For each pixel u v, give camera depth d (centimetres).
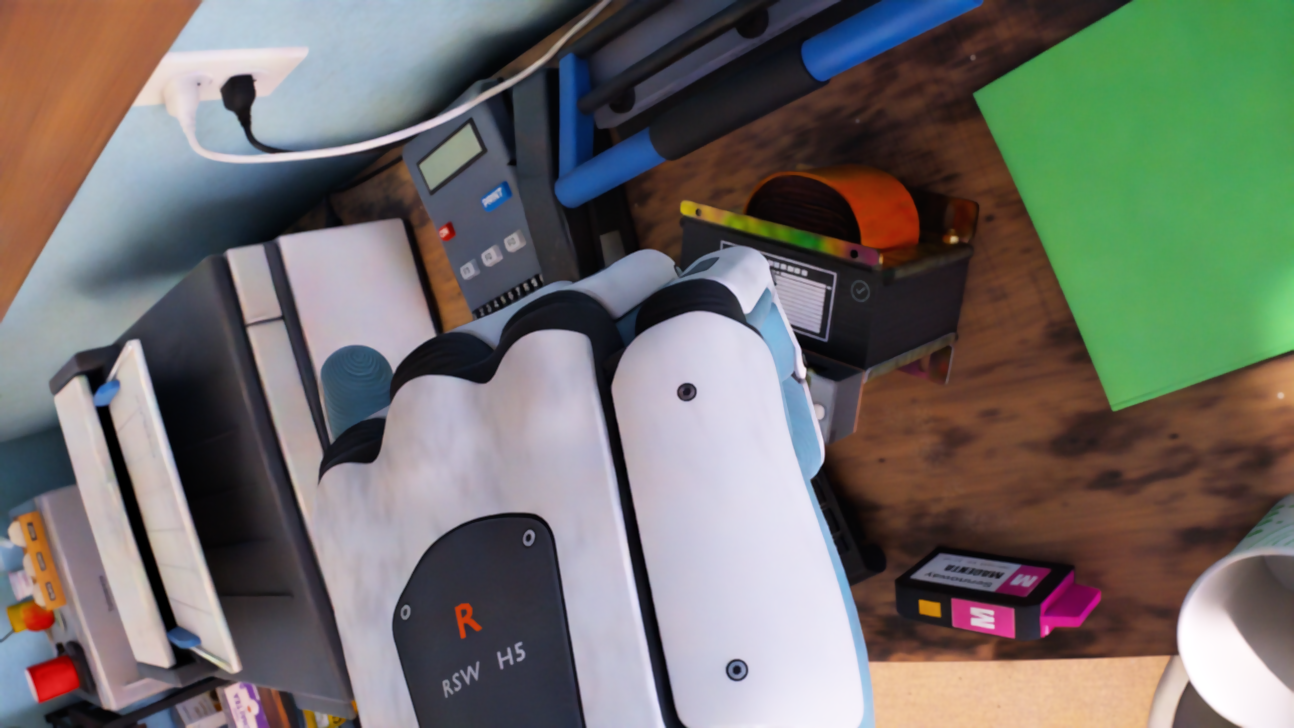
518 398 12.9
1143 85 40.9
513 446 12.8
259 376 71.1
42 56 6.9
